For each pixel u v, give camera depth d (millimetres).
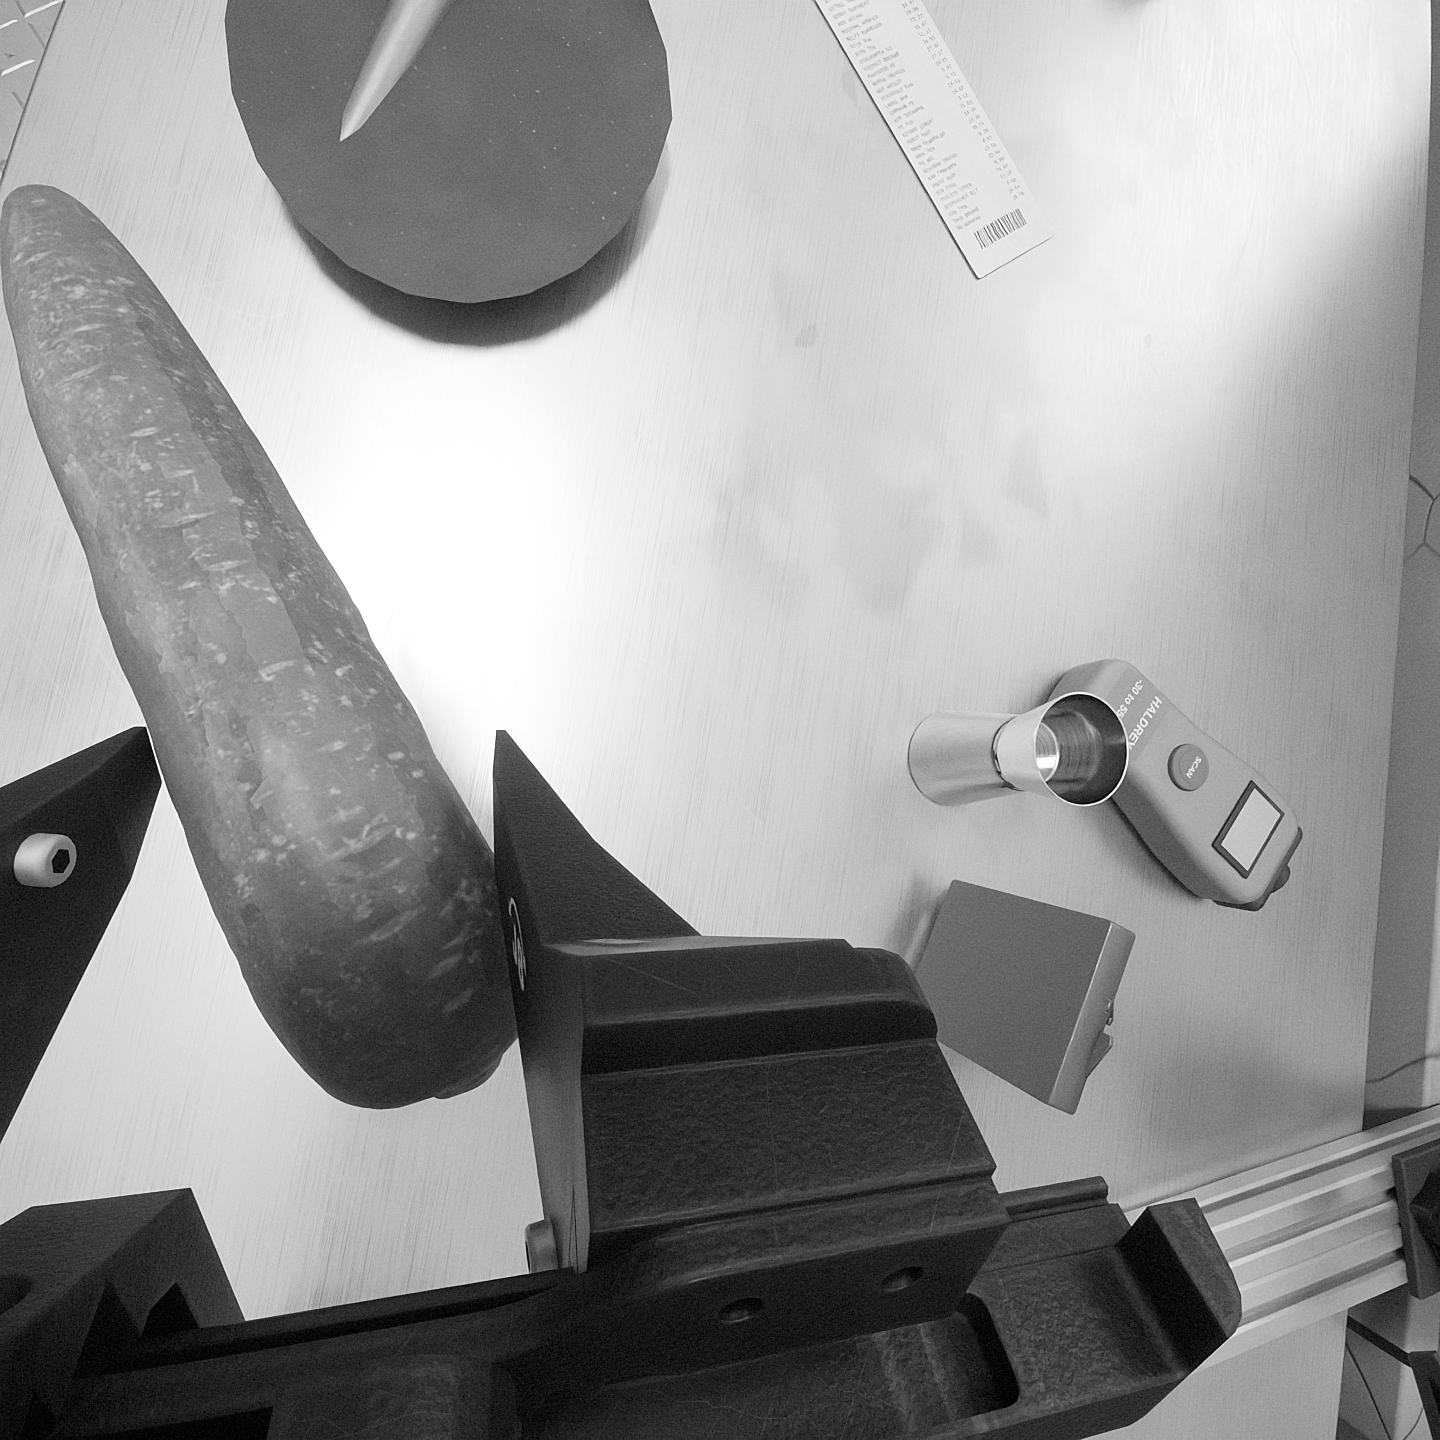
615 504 342
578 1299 50
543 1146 91
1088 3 430
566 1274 64
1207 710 420
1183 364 431
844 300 378
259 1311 288
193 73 308
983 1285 68
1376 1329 449
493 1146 313
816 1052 62
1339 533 454
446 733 318
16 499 284
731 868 346
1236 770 380
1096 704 295
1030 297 407
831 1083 60
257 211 311
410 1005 105
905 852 368
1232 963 414
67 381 114
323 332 315
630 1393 61
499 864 114
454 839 117
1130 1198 389
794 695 359
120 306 120
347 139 297
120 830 106
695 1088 58
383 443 318
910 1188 55
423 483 322
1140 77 436
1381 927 487
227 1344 57
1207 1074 406
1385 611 459
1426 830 473
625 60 329
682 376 354
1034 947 295
